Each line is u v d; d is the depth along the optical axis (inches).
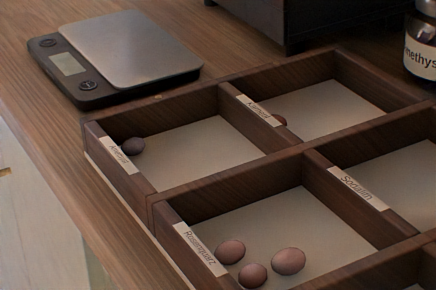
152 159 30.04
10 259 55.26
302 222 26.38
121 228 26.94
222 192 26.43
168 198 25.44
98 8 43.50
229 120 31.82
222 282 21.92
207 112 32.26
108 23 39.47
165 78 34.45
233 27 40.60
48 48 37.76
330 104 32.97
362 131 28.40
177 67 35.05
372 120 28.88
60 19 42.42
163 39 37.60
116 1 44.25
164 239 25.08
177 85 35.13
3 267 60.06
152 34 38.13
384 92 31.76
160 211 24.81
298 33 35.67
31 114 33.87
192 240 23.50
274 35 35.95
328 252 25.04
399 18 38.82
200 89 31.60
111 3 44.03
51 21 42.24
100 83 34.51
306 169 27.43
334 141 27.94
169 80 34.78
